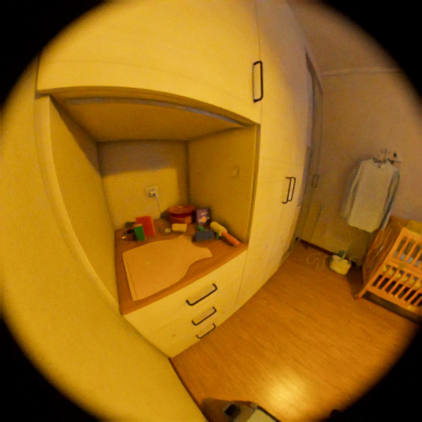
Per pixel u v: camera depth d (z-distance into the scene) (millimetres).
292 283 1212
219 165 639
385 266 606
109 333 188
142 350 303
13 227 56
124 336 250
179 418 126
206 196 800
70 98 117
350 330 569
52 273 108
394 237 560
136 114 284
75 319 113
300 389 328
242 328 826
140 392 121
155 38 128
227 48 222
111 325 219
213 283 526
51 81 66
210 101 266
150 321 356
